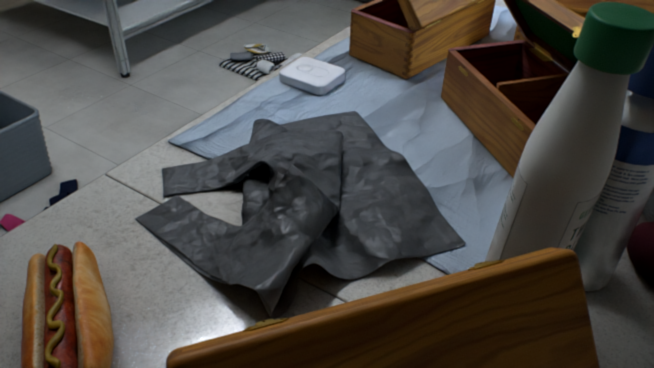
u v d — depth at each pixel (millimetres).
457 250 564
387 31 822
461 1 837
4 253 556
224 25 3238
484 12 919
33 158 2048
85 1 2868
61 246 502
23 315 455
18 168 2012
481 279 308
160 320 496
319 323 284
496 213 609
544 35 726
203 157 684
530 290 316
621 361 471
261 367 275
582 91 353
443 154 694
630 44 326
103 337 435
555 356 319
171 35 3122
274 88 812
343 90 813
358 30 860
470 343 305
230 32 3165
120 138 2337
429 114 766
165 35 3121
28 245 565
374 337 291
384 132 730
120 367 459
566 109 360
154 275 536
